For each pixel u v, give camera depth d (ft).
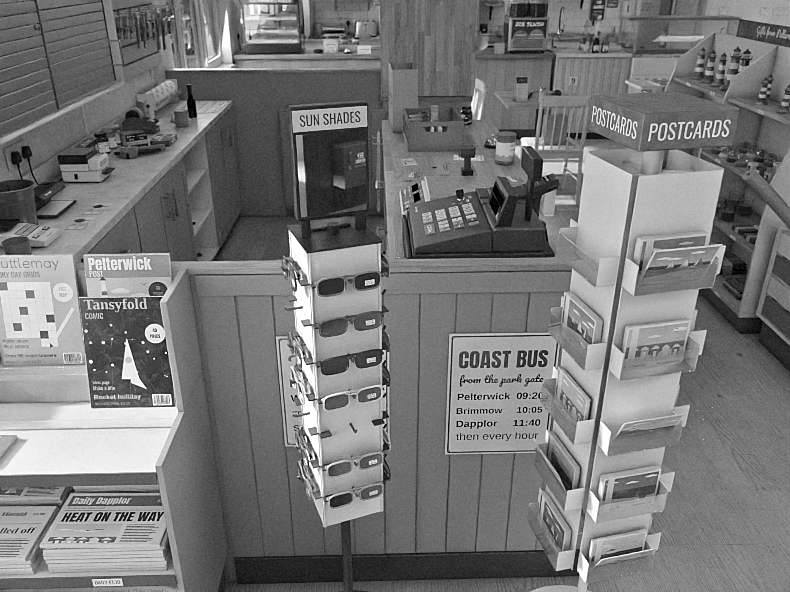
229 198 15.754
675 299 4.730
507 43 24.440
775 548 7.725
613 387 4.937
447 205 7.451
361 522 6.976
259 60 24.106
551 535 5.903
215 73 16.238
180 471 5.426
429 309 5.946
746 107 12.282
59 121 10.731
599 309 4.834
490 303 5.940
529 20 23.952
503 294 5.906
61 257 5.586
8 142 9.233
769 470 8.912
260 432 6.454
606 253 4.664
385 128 13.227
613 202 4.511
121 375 5.651
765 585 7.265
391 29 15.805
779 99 12.542
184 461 5.540
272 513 6.887
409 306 5.928
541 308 5.976
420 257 6.609
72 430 5.441
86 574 5.442
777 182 10.977
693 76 14.915
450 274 5.787
